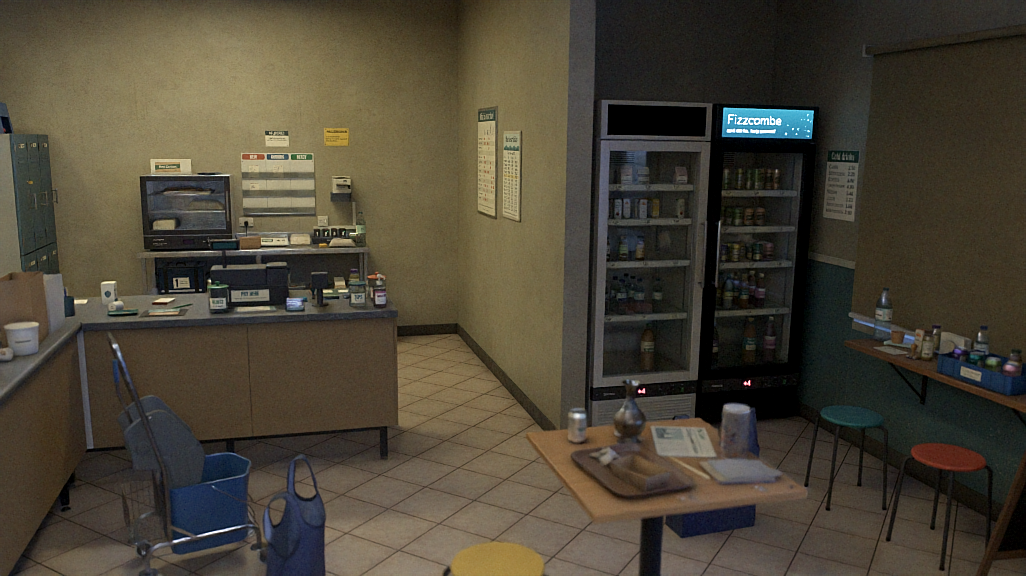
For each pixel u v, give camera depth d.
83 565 3.425
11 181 5.629
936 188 4.222
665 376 5.037
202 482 3.578
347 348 4.416
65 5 6.344
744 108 4.858
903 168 4.446
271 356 4.314
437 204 7.431
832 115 5.034
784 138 4.968
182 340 4.176
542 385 5.156
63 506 3.971
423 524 3.858
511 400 5.730
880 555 3.609
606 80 5.318
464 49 6.983
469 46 6.794
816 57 5.162
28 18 6.290
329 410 4.451
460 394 5.850
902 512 4.038
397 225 7.366
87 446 4.143
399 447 4.823
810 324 5.332
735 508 3.819
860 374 4.874
